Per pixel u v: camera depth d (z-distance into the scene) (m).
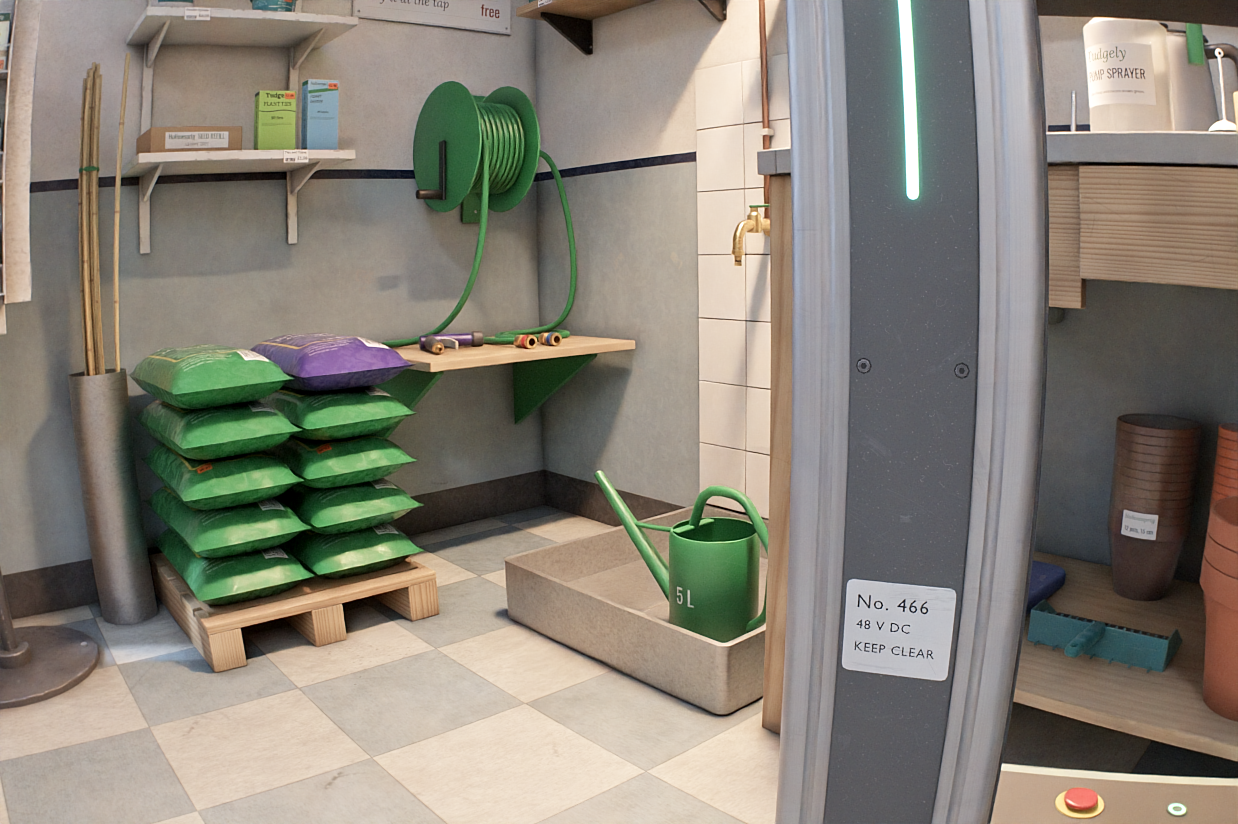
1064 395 1.518
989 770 0.272
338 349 1.725
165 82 1.789
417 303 2.359
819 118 0.264
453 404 2.475
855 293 0.267
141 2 1.703
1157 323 1.364
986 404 0.256
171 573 1.774
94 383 1.621
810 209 0.270
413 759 1.280
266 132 1.791
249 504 1.652
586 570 1.994
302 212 2.095
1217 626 0.896
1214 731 0.862
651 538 2.123
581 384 2.534
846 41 0.254
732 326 2.087
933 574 0.269
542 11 2.202
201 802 1.099
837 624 0.288
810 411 0.281
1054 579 1.346
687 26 2.067
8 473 1.640
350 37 2.105
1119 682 1.026
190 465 1.576
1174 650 1.074
